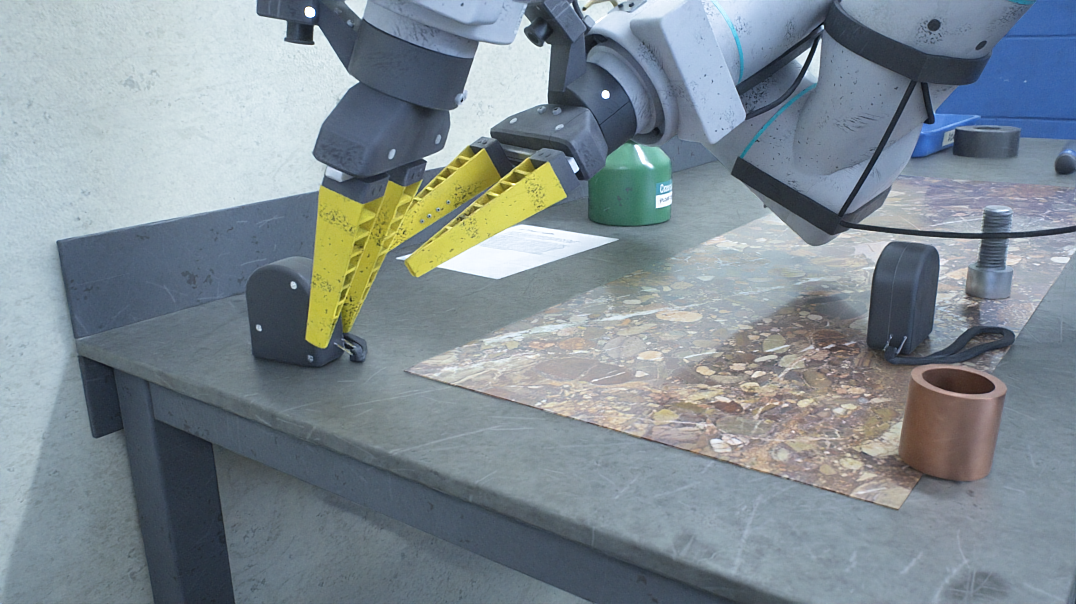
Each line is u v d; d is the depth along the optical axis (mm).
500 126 646
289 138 739
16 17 559
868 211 710
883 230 657
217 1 668
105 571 668
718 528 364
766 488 395
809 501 383
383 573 919
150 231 645
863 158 663
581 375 527
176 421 599
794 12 634
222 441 570
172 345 599
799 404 479
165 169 656
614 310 647
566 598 1230
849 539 354
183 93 658
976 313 621
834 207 677
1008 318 609
